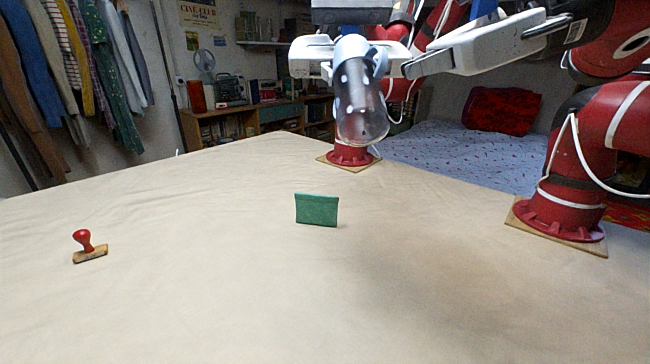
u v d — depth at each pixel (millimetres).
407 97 1011
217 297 519
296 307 503
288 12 2923
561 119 619
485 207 844
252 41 2468
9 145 1491
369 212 804
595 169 634
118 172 1017
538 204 743
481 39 236
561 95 2817
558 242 691
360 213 798
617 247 681
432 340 451
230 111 2347
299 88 3118
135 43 1685
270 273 578
